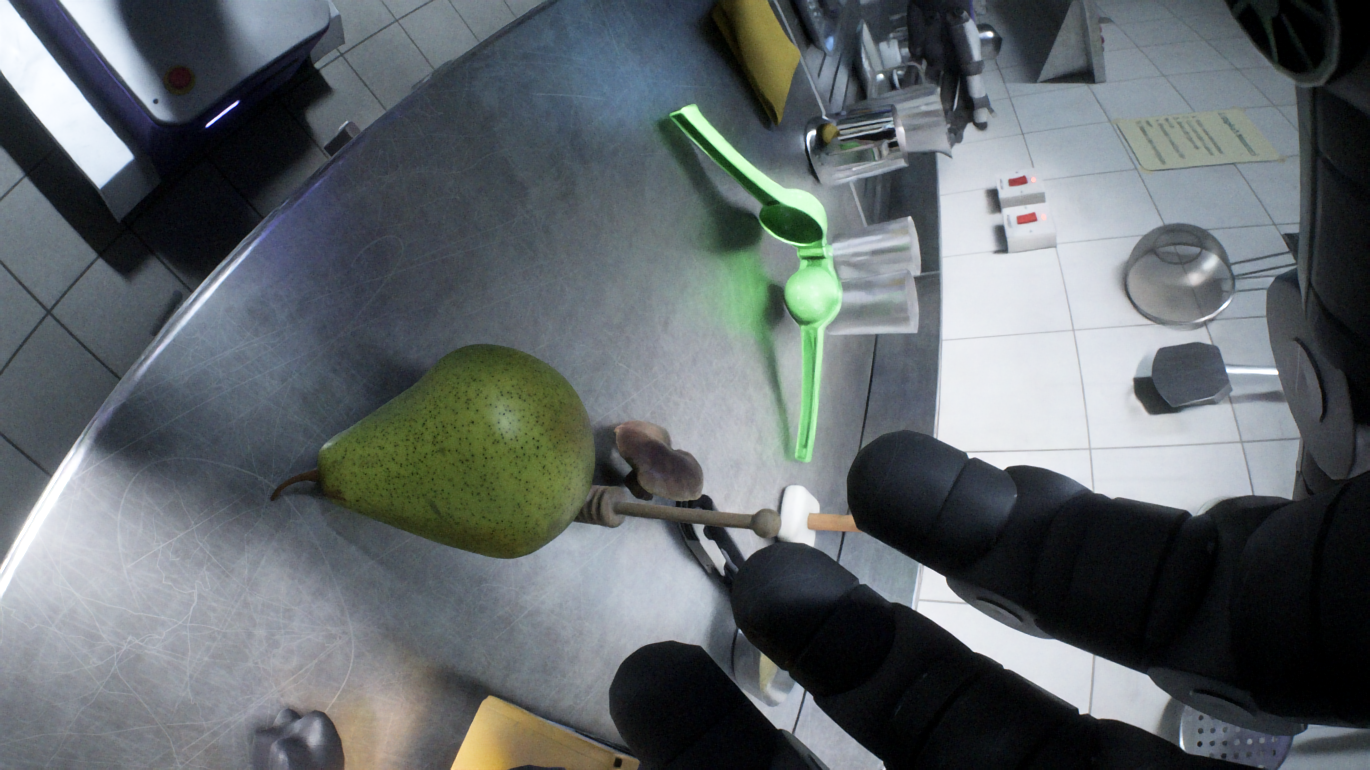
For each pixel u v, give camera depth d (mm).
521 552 179
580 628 279
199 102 577
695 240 394
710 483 392
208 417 148
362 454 165
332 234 186
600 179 312
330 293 185
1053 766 55
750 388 450
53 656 97
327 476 163
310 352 179
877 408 736
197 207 792
